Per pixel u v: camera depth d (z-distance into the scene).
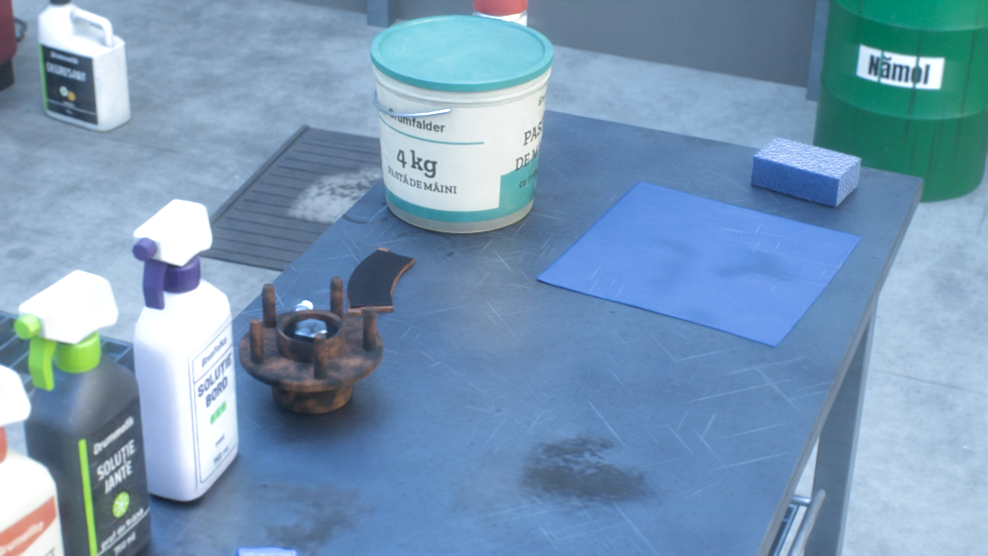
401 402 1.739
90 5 4.980
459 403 1.740
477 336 1.849
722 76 4.634
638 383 1.778
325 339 1.654
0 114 4.333
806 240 2.047
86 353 1.405
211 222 3.842
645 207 2.110
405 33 2.066
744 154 2.245
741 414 1.733
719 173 2.196
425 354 1.816
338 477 1.629
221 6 4.992
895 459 3.148
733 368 1.806
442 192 2.015
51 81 4.260
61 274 3.656
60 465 1.413
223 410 1.597
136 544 1.512
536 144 2.046
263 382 1.676
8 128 4.264
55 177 4.042
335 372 1.680
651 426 1.712
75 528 1.442
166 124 4.302
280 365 1.689
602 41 4.735
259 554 1.466
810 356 1.829
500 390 1.761
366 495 1.606
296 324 1.715
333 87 4.517
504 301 1.913
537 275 1.958
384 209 2.093
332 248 2.007
